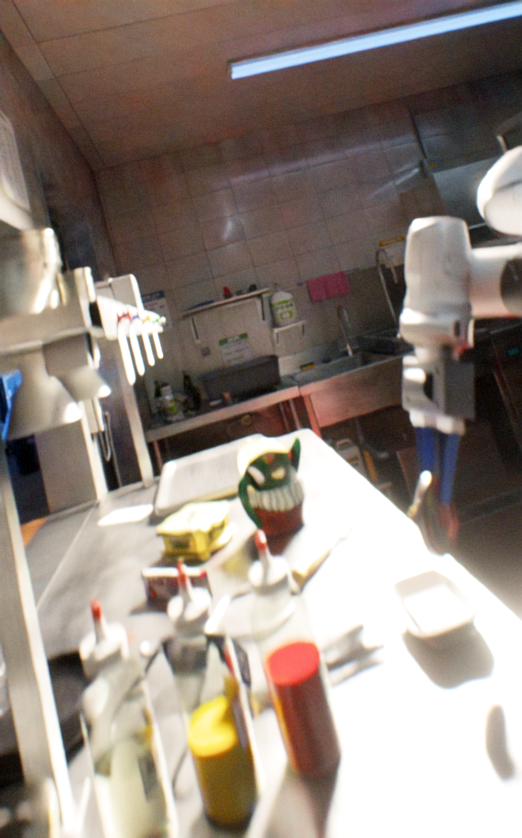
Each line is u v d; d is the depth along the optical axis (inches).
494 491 118.53
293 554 37.55
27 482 274.57
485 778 17.96
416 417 29.05
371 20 109.99
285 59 111.86
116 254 148.69
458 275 28.42
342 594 31.00
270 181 156.52
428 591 27.84
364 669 24.55
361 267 153.69
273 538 41.03
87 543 51.61
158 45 96.62
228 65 109.55
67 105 109.31
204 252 150.83
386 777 19.00
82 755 24.20
